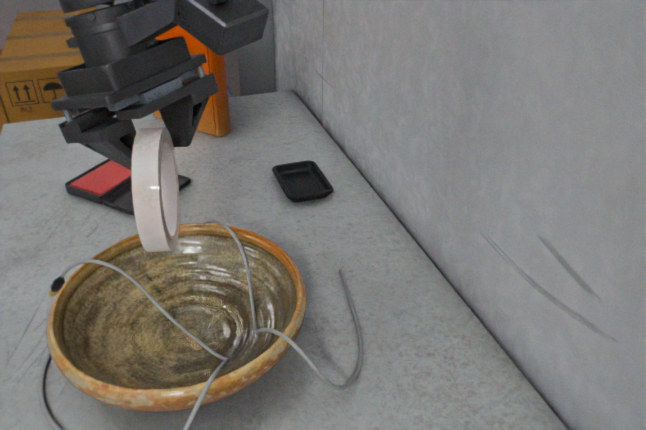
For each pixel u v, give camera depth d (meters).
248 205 0.792
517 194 0.513
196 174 0.864
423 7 0.613
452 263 0.653
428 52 0.620
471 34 0.537
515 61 0.483
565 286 0.472
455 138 0.598
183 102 0.454
